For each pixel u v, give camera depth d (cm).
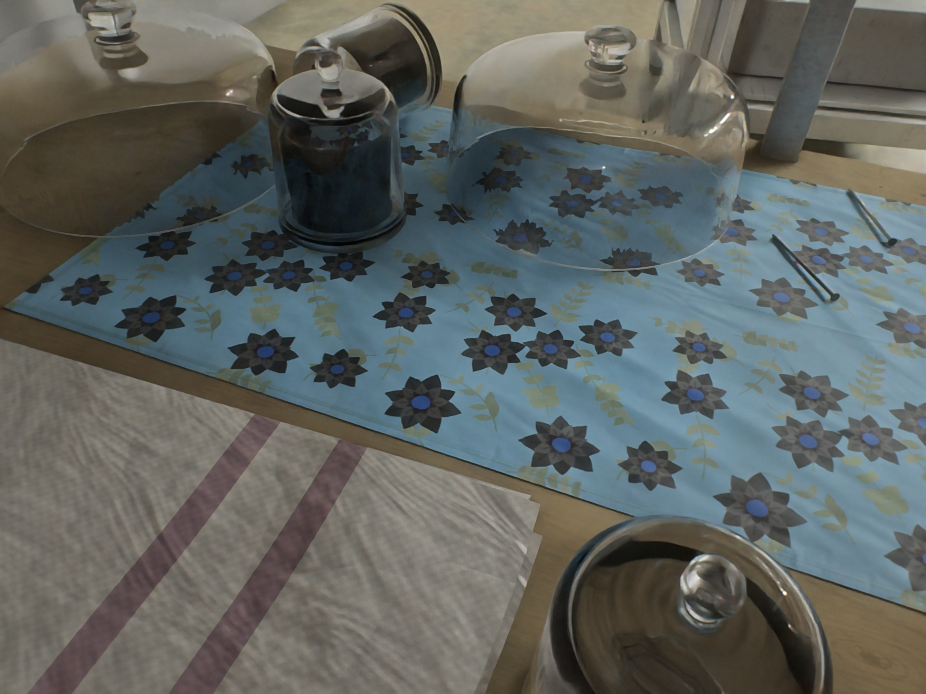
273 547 40.8
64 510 42.1
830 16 72.1
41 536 40.7
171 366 55.3
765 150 82.6
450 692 35.2
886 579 44.0
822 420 53.4
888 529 46.6
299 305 60.9
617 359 57.4
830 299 63.4
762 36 99.0
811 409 54.1
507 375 55.7
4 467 44.3
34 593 38.1
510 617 40.3
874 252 69.5
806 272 66.8
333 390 53.9
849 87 100.9
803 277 66.2
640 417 53.0
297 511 42.6
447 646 36.9
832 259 68.4
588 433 51.7
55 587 38.4
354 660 36.1
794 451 51.1
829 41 73.5
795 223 72.8
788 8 96.2
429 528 42.1
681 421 52.8
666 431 52.1
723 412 53.6
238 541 41.0
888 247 70.2
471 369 56.0
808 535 46.1
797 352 58.7
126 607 37.7
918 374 57.3
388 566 40.1
